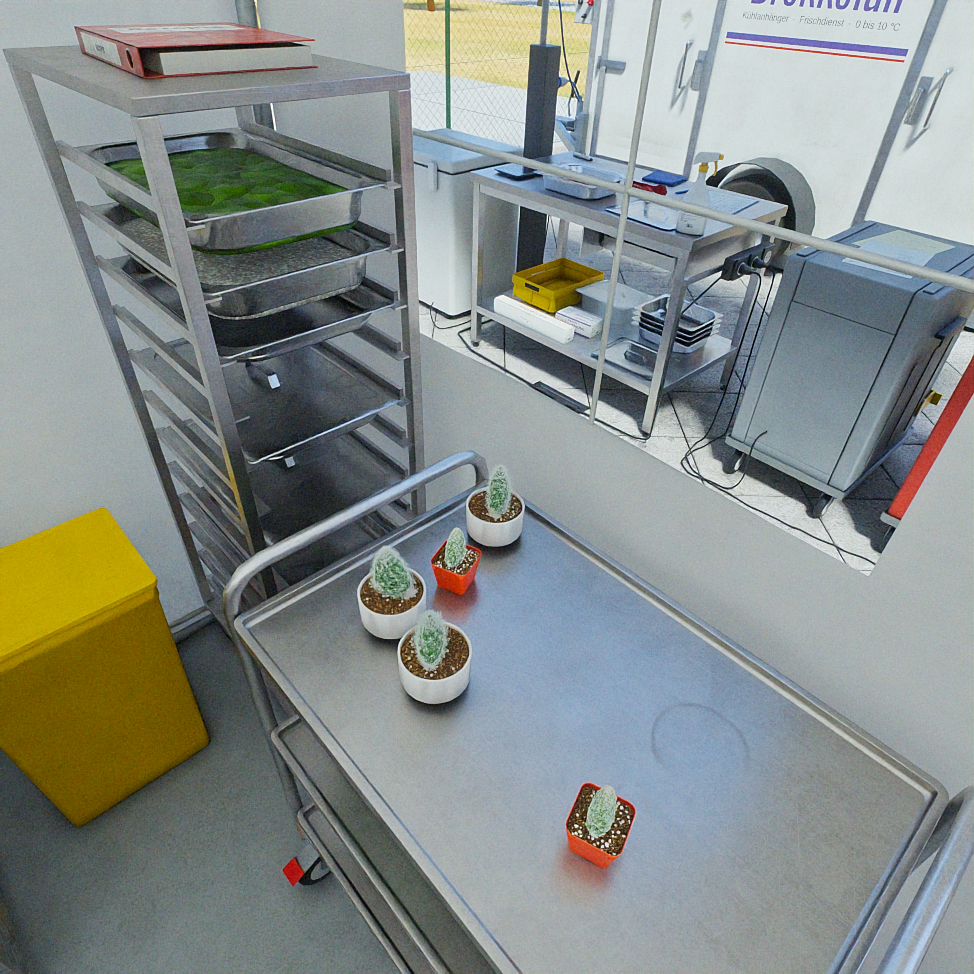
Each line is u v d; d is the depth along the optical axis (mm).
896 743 933
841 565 886
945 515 759
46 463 1500
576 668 911
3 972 1158
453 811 756
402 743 819
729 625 1086
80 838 1545
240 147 1312
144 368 1349
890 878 701
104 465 1593
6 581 1327
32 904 1437
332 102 1277
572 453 1208
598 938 661
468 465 1474
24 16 1117
